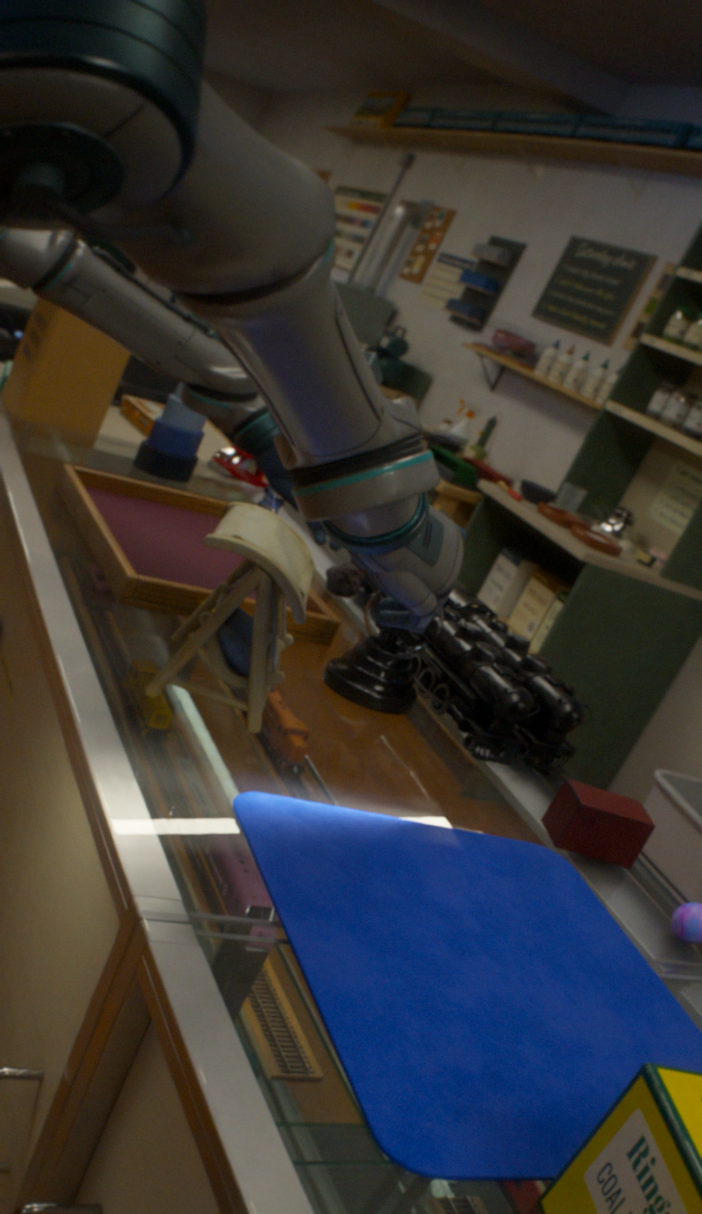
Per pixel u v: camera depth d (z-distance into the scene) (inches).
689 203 147.15
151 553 51.66
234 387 45.38
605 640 131.72
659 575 129.09
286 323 17.39
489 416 183.53
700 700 135.31
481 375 187.56
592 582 126.17
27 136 11.54
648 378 140.87
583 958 34.14
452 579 31.29
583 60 157.13
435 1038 27.76
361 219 240.30
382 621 33.59
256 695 38.62
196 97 12.43
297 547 41.53
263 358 18.45
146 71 11.26
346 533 27.66
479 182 198.73
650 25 126.49
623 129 151.24
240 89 312.73
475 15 147.90
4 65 10.72
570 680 133.61
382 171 236.95
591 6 127.60
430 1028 28.05
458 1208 35.32
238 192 14.40
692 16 116.35
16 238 38.31
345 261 243.23
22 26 10.63
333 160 263.55
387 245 217.00
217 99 13.62
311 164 276.19
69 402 70.02
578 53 154.44
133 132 11.83
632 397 141.92
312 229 15.60
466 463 146.90
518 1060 28.25
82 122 11.49
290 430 21.64
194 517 59.93
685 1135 20.34
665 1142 20.65
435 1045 27.51
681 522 140.47
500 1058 28.04
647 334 136.85
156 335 43.29
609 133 154.13
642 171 157.07
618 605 129.27
